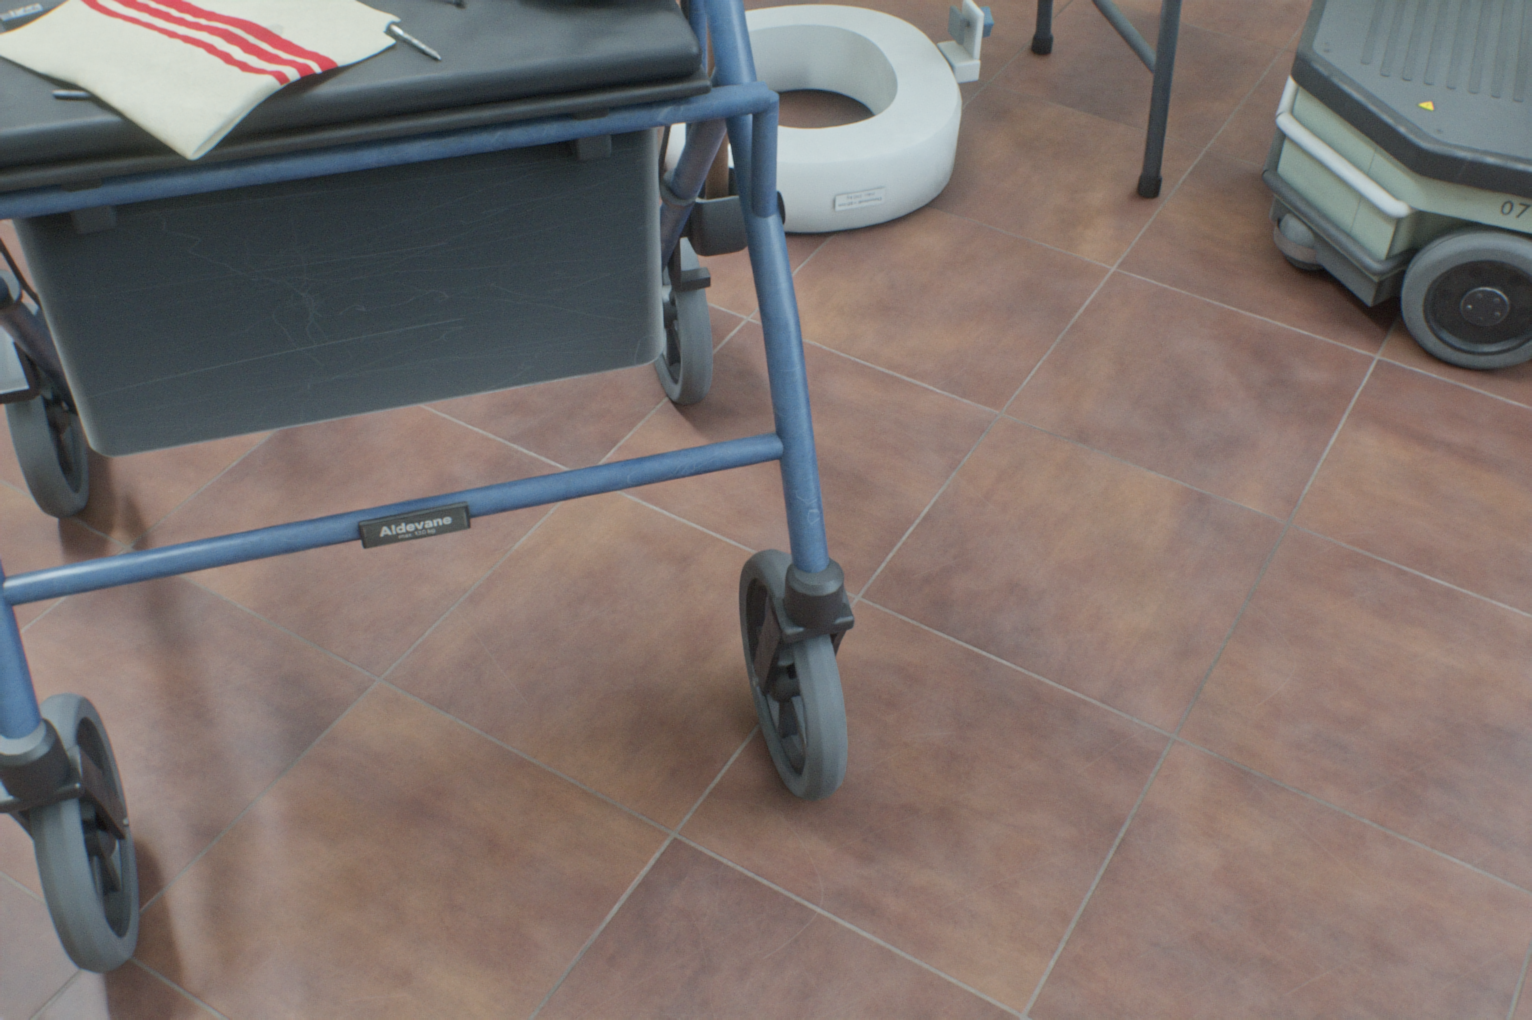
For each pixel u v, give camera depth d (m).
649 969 1.233
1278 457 1.665
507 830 1.321
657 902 1.275
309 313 1.089
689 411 1.702
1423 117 1.667
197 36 0.984
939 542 1.568
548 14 1.035
